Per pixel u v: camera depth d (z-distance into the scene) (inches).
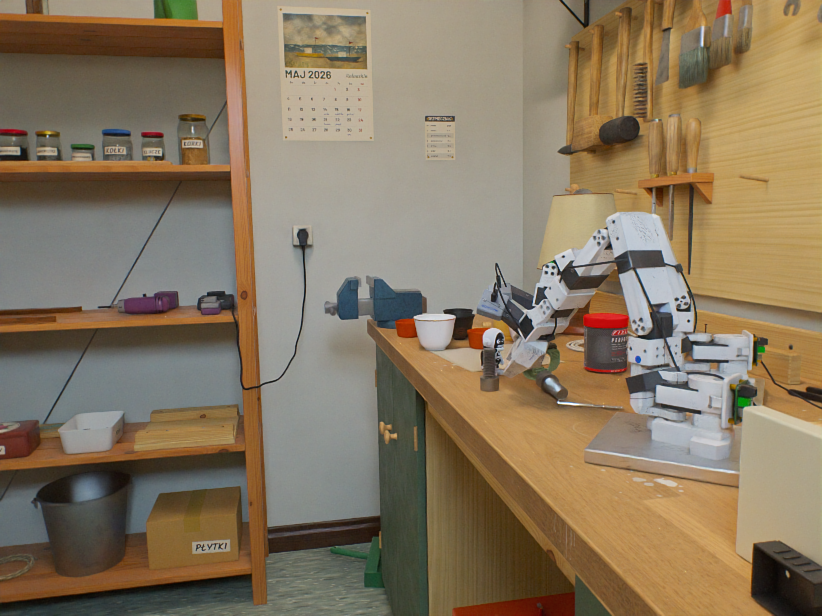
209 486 86.93
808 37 40.11
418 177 87.40
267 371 86.61
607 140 60.04
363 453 90.43
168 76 80.12
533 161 86.25
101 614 75.46
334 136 84.65
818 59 39.45
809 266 40.80
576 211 57.47
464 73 86.95
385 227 87.34
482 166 88.88
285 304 86.03
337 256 86.59
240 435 77.64
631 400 29.40
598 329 43.56
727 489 24.48
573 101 68.88
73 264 80.57
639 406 29.02
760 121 44.38
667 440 27.88
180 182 81.48
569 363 47.34
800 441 17.03
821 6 37.15
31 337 80.63
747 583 18.10
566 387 40.39
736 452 26.61
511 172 89.75
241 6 79.24
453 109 87.23
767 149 43.86
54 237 79.81
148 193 81.25
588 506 23.26
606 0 65.77
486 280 90.88
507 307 34.62
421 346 55.40
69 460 70.81
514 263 91.36
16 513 82.70
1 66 76.58
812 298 40.68
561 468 26.95
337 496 90.44
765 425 18.25
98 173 69.56
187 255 82.98
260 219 84.16
